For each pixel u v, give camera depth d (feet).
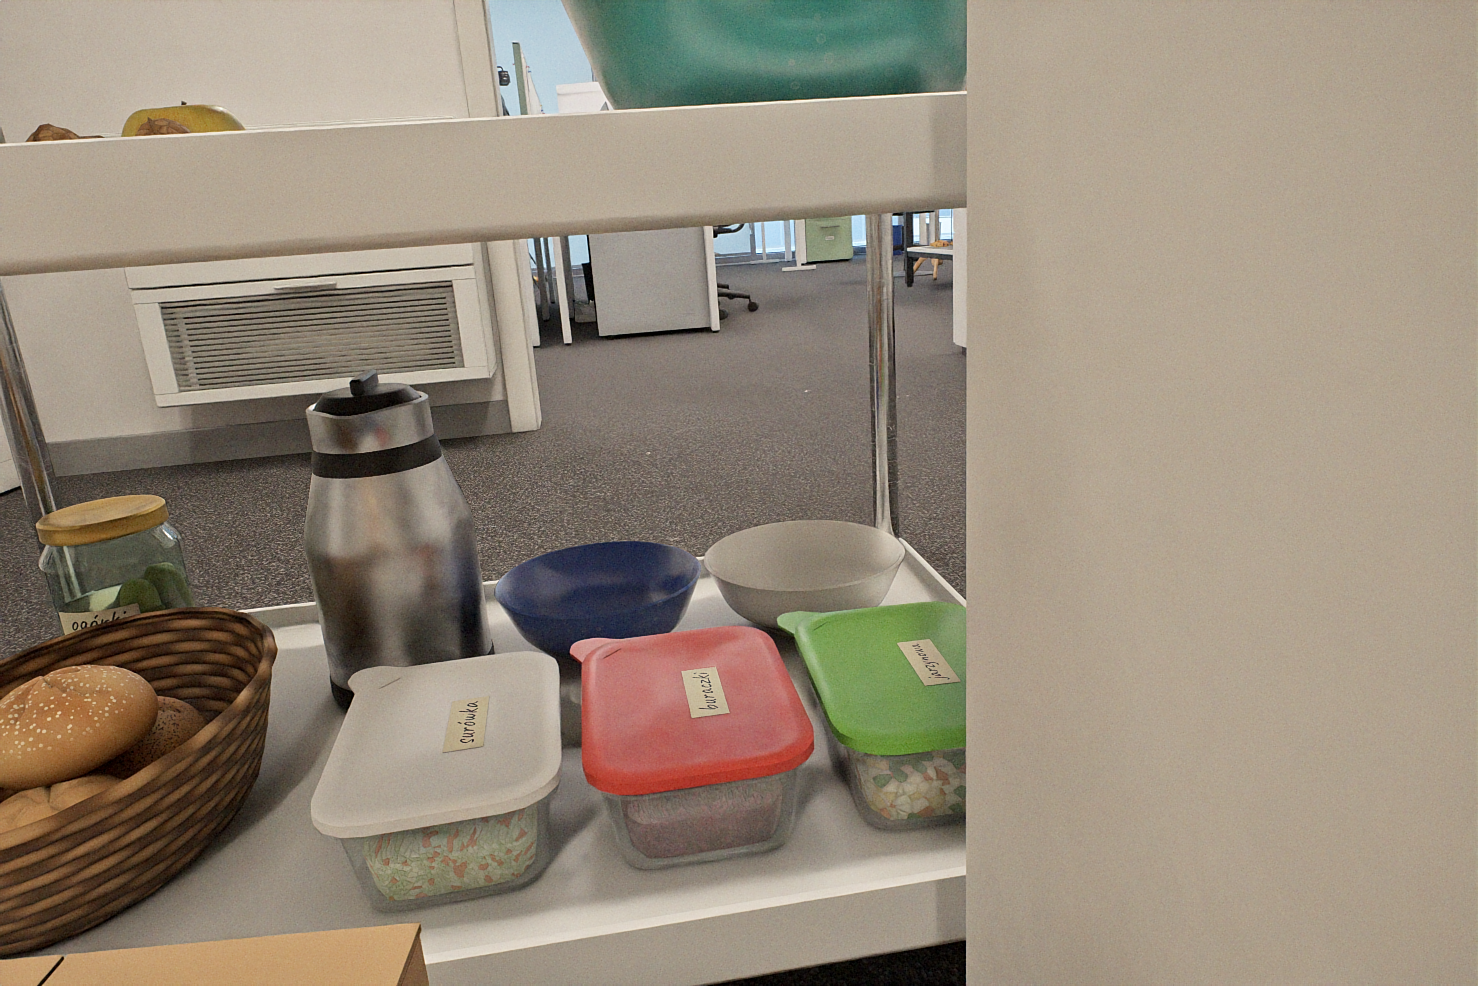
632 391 8.980
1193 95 0.470
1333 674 0.418
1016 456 0.718
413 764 1.697
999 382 0.734
